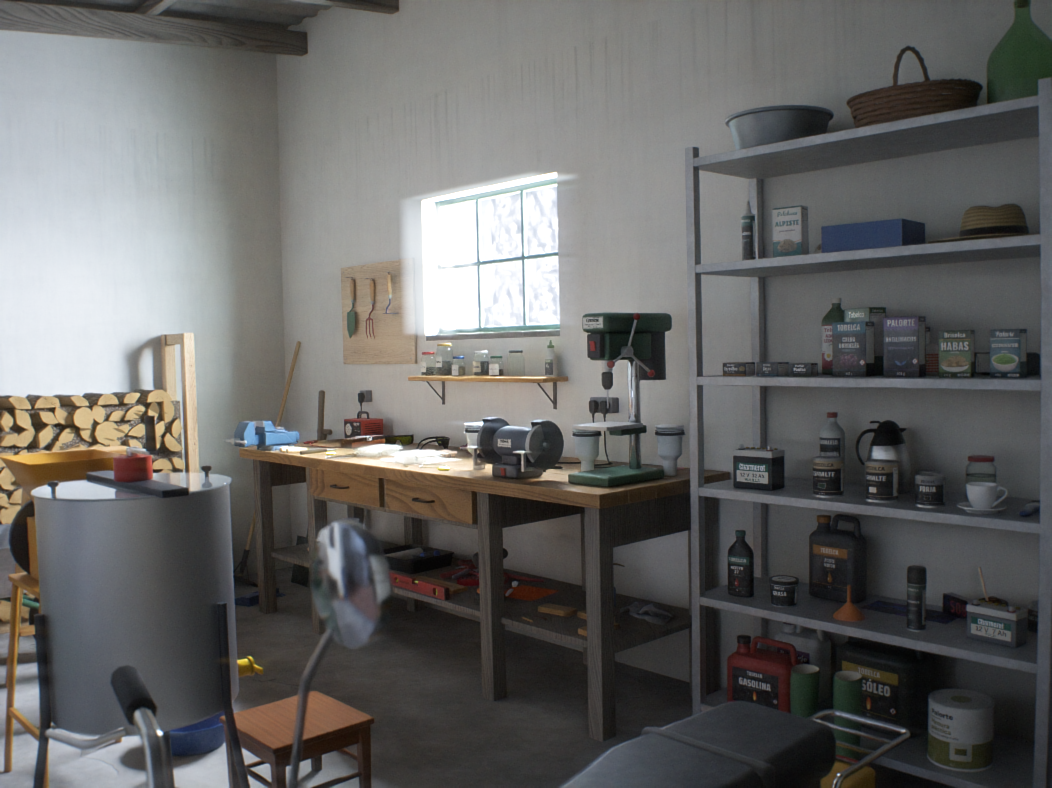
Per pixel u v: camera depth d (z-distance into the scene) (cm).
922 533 322.2
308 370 604.1
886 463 294.8
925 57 312.4
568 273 436.1
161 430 534.7
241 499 606.4
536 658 433.7
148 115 560.3
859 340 301.2
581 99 424.7
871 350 301.7
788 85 350.0
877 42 324.1
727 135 370.5
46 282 524.6
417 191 513.8
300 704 73.3
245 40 559.4
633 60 402.1
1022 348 266.8
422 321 516.3
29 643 466.3
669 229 393.4
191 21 536.9
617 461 419.1
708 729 145.0
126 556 239.9
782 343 358.0
